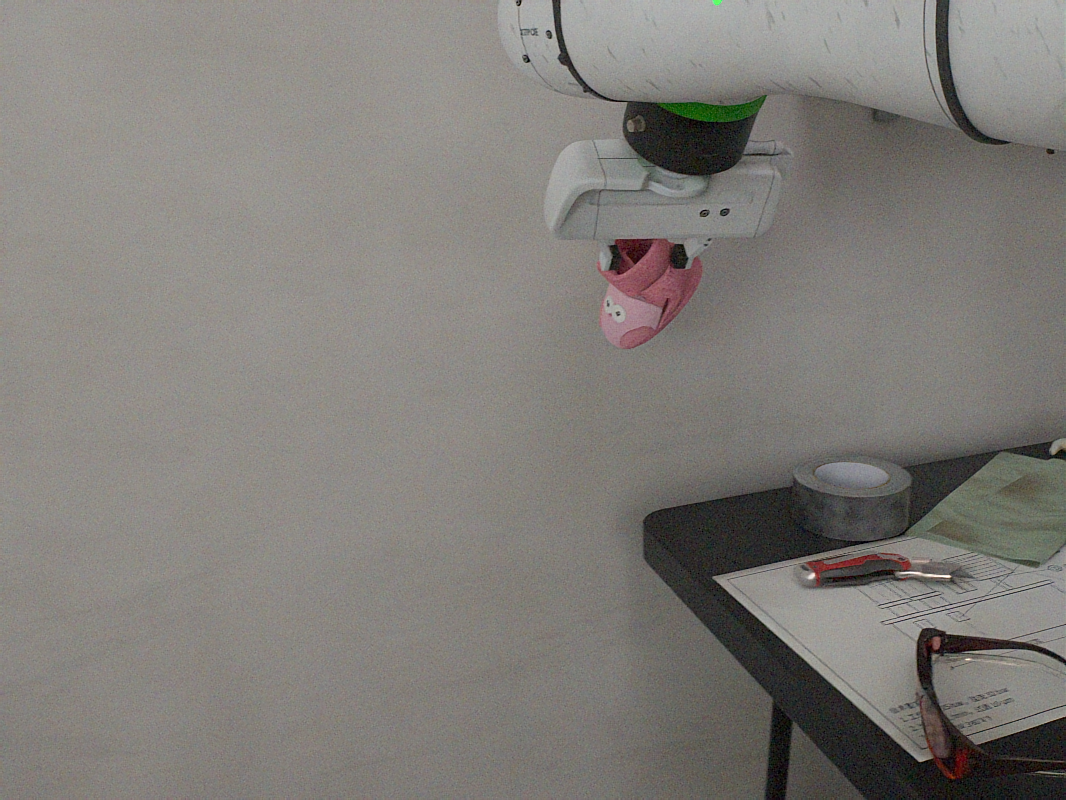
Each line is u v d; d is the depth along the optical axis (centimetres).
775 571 95.6
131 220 87.9
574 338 104.2
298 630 104.3
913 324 116.9
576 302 103.1
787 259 109.2
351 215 93.6
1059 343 124.5
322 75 89.3
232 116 88.0
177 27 84.7
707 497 115.1
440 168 94.9
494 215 97.8
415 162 94.0
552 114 96.6
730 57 48.0
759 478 116.6
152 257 89.4
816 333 113.2
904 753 69.3
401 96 91.9
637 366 107.4
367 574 104.8
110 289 89.1
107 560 96.0
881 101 42.9
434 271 97.6
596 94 58.3
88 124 84.7
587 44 54.4
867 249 112.0
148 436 93.8
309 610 104.0
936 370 119.9
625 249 92.2
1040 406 126.6
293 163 90.7
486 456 105.1
